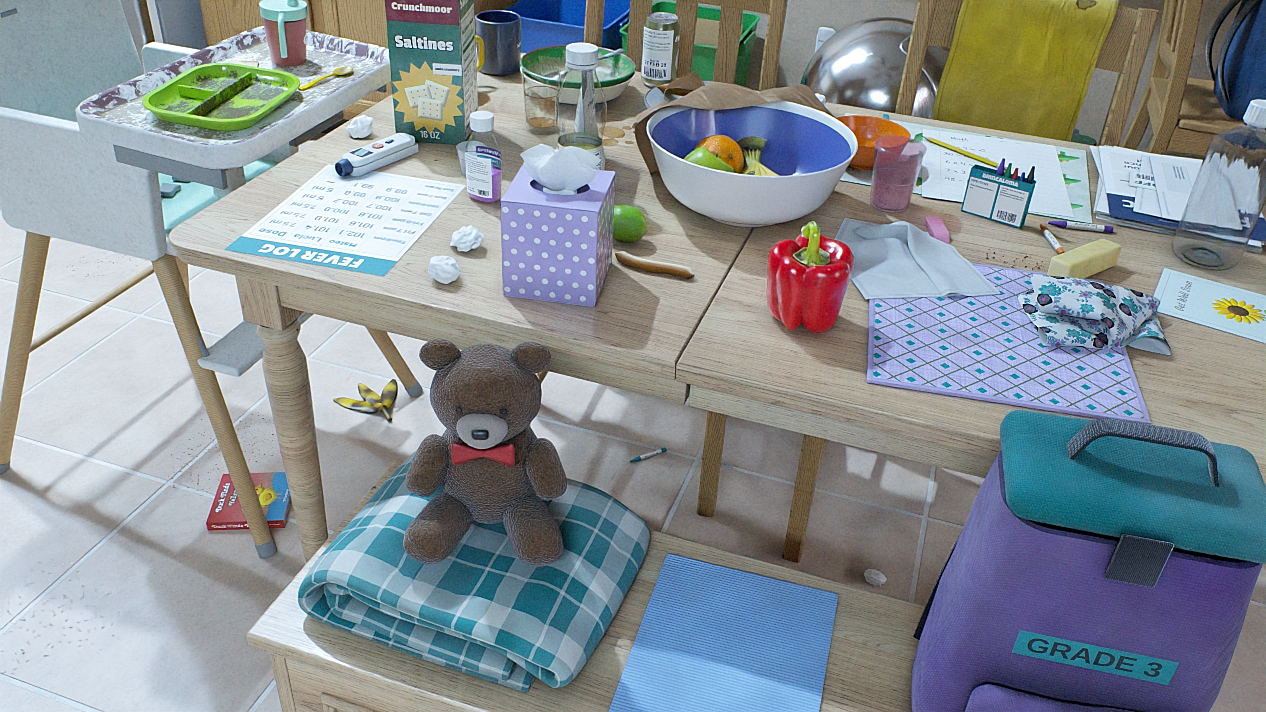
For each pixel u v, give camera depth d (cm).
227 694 165.0
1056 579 89.9
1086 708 94.3
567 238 119.4
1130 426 87.9
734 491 210.9
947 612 99.8
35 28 175.7
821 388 112.2
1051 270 133.2
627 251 135.9
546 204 117.8
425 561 113.7
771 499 209.4
